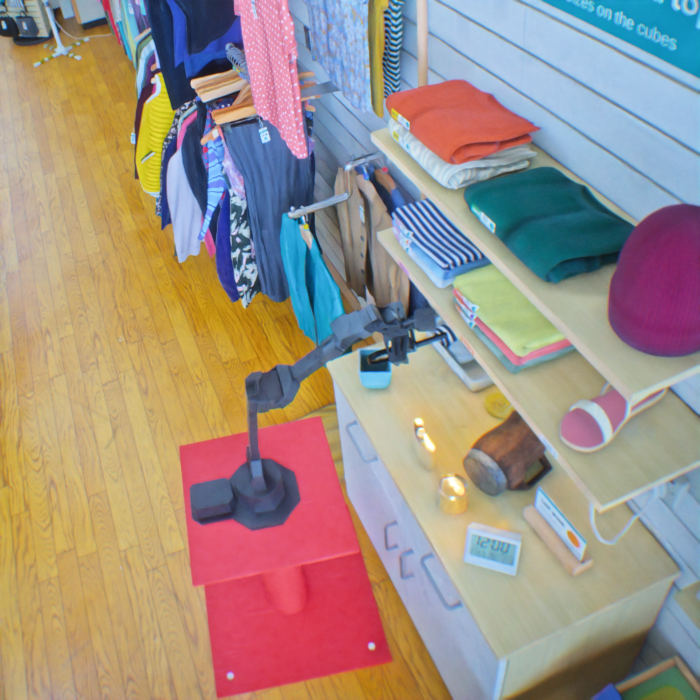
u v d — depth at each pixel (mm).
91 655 2283
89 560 2555
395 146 1627
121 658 2261
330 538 1843
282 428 2141
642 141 1227
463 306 1547
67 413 3120
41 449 2988
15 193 4639
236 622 2283
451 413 1887
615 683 1824
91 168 4718
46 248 4107
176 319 3469
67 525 2683
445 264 1619
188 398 3074
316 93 2396
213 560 1850
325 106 2813
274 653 2187
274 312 3392
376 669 2109
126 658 2259
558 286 1209
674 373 1032
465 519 1650
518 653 1415
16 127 5382
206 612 2338
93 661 2267
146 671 2217
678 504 1409
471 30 1643
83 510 2724
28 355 3445
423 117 1493
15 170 4874
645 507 1469
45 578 2525
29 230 4279
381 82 1991
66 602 2441
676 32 1072
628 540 1538
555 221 1260
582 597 1463
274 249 2829
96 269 3877
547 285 1216
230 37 2696
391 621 2213
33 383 3294
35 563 2578
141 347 3361
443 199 1448
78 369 3317
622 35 1185
